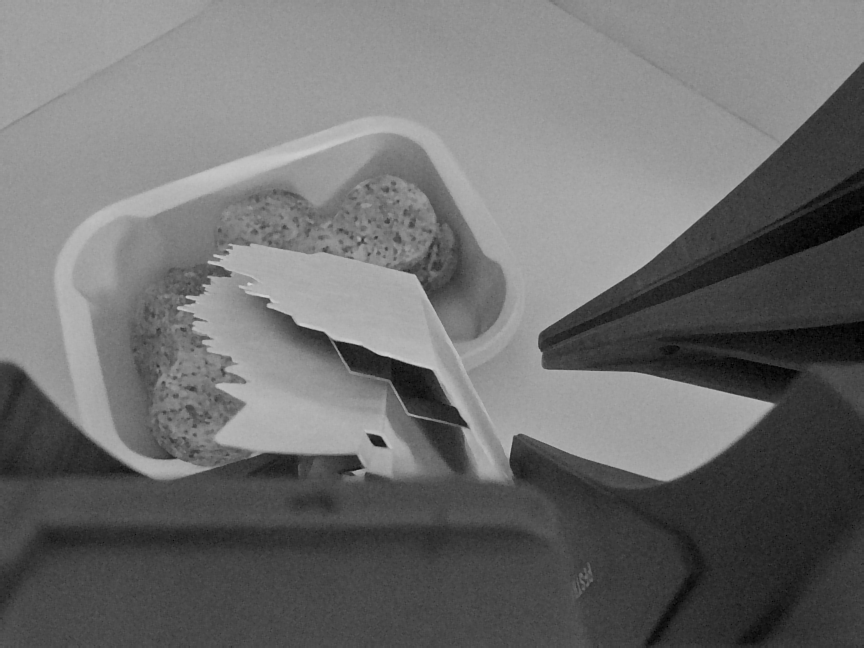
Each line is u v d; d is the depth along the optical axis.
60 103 0.708
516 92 0.722
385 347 0.082
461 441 0.188
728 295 0.119
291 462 0.116
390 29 0.769
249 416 0.074
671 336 0.140
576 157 0.679
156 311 0.455
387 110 0.708
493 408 0.548
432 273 0.496
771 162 0.116
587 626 0.092
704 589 0.058
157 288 0.502
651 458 0.529
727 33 0.648
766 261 0.130
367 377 0.107
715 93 0.708
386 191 0.469
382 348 0.081
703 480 0.058
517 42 0.760
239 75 0.731
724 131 0.697
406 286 0.186
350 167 0.550
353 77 0.731
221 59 0.742
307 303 0.104
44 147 0.679
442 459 0.124
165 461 0.398
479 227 0.483
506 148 0.684
